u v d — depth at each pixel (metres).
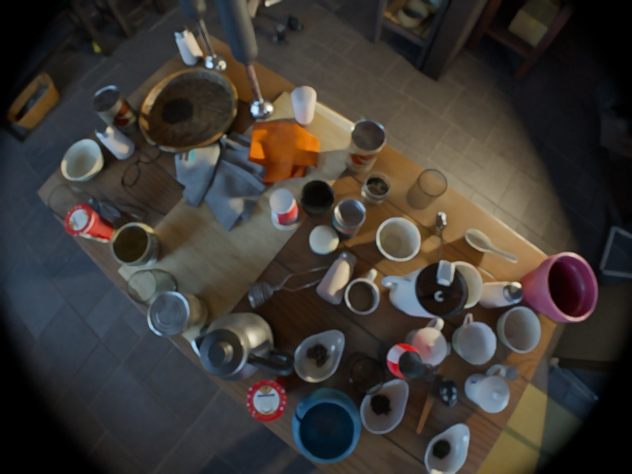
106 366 1.264
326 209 0.675
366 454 0.554
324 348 0.606
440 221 0.699
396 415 0.560
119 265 0.660
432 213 0.711
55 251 1.421
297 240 0.686
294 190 0.721
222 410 1.228
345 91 1.740
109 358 1.276
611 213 1.540
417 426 0.569
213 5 1.969
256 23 1.909
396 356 0.497
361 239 0.689
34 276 1.377
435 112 1.708
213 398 1.245
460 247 0.687
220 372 0.411
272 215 0.696
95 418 1.189
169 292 0.536
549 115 1.733
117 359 1.277
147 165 0.738
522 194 1.561
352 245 0.684
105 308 1.345
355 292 0.647
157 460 1.149
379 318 0.637
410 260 0.676
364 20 1.933
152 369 1.270
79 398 1.213
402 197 0.722
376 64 1.810
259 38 1.865
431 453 0.546
